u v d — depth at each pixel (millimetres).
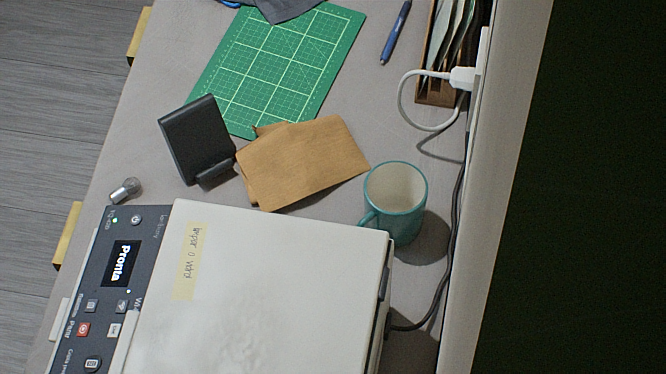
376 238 1321
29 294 2374
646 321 112
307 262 1306
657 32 78
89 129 2589
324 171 1570
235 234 1326
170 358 1246
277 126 1578
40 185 2512
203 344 1254
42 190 2506
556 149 91
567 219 99
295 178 1557
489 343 122
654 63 80
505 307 115
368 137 1624
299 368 1238
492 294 113
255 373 1236
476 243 204
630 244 101
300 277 1296
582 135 89
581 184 94
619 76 82
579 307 112
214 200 1573
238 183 1587
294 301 1280
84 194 2499
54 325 1335
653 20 77
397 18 1726
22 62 2691
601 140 89
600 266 105
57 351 1304
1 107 2623
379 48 1708
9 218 2469
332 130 1599
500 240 104
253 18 1736
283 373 1236
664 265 103
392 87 1670
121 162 1607
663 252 101
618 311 111
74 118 2605
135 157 1611
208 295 1286
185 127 1543
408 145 1617
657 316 111
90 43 2718
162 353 1249
